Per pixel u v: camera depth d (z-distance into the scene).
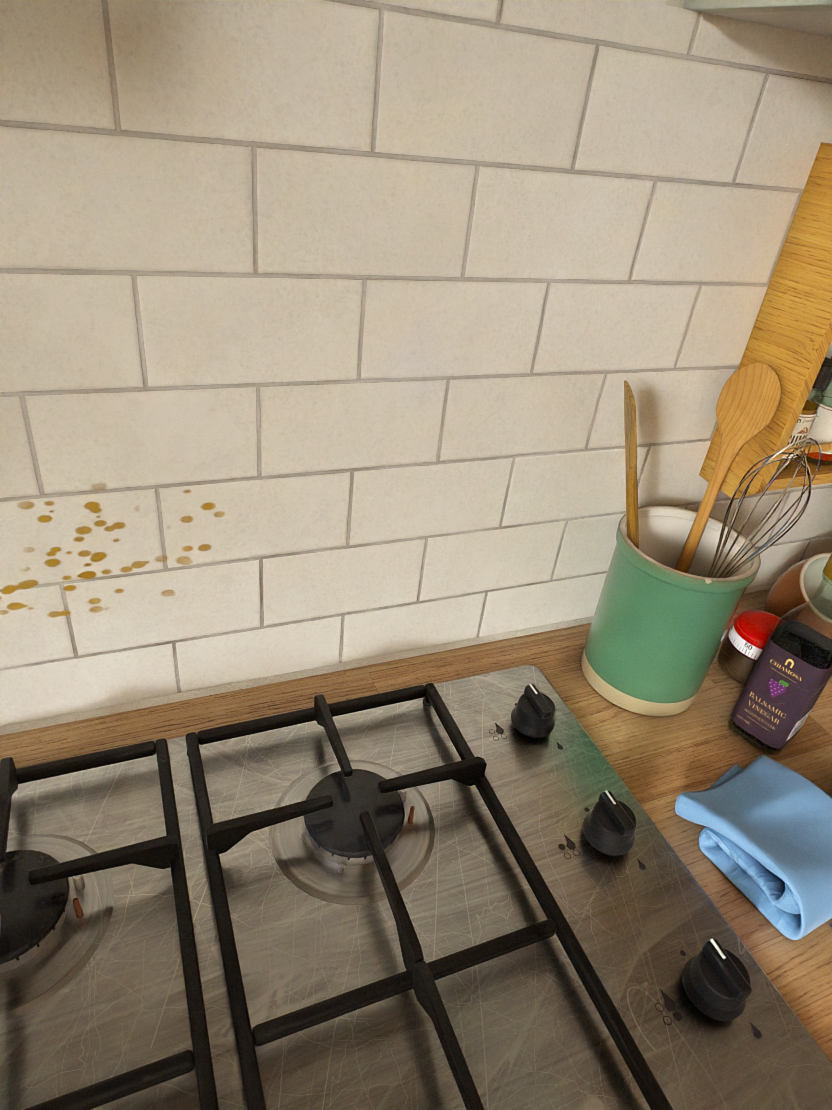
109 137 0.397
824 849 0.540
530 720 0.622
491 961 0.470
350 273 0.488
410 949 0.431
